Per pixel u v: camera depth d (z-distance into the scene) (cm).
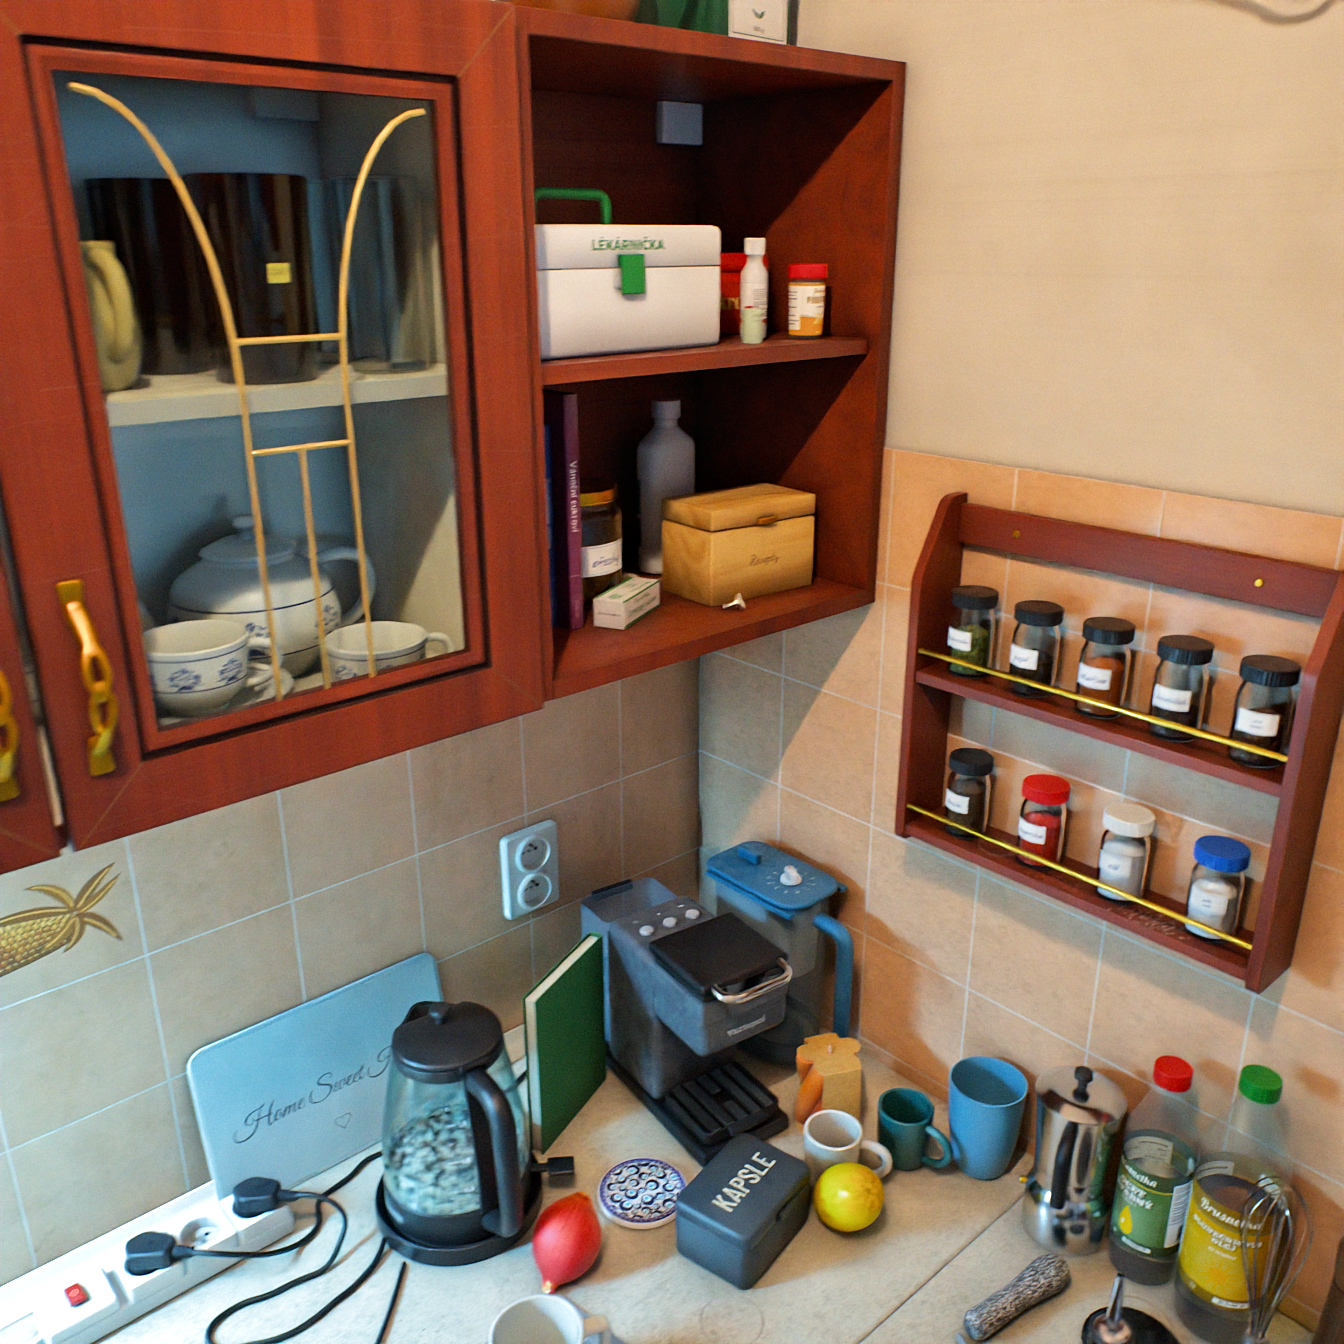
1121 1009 123.5
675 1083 142.5
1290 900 103.7
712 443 147.6
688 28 115.8
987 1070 136.6
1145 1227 117.5
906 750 128.0
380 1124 139.5
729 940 136.1
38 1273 119.1
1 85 66.7
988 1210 129.6
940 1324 116.0
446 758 137.4
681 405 147.0
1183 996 117.7
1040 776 121.7
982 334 118.4
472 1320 116.6
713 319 116.0
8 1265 117.4
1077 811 122.0
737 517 126.9
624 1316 117.0
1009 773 127.3
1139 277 105.3
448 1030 122.8
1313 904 105.8
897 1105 138.7
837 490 134.1
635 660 113.1
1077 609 116.7
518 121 88.7
